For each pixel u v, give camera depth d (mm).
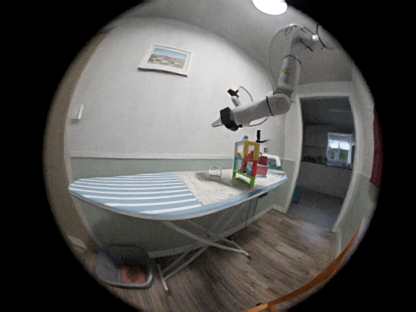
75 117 175
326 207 1112
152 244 536
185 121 593
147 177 391
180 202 250
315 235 622
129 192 236
